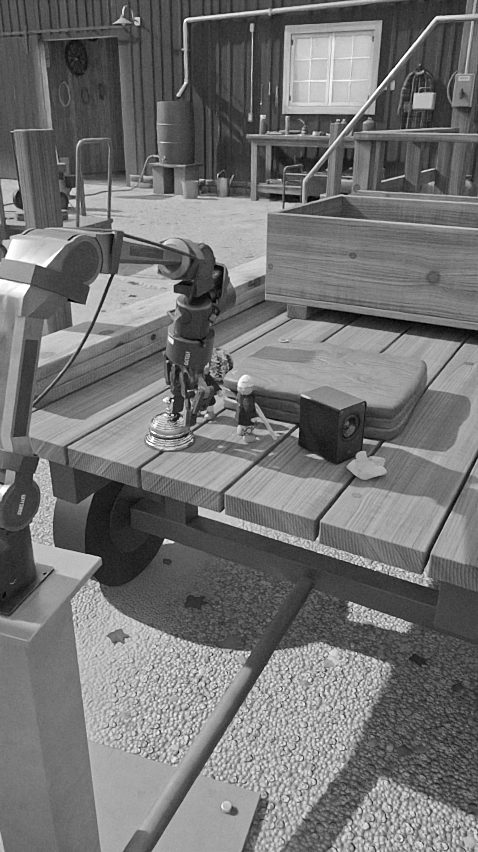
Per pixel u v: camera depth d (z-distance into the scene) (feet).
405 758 4.320
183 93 33.419
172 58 33.729
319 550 6.376
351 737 4.463
